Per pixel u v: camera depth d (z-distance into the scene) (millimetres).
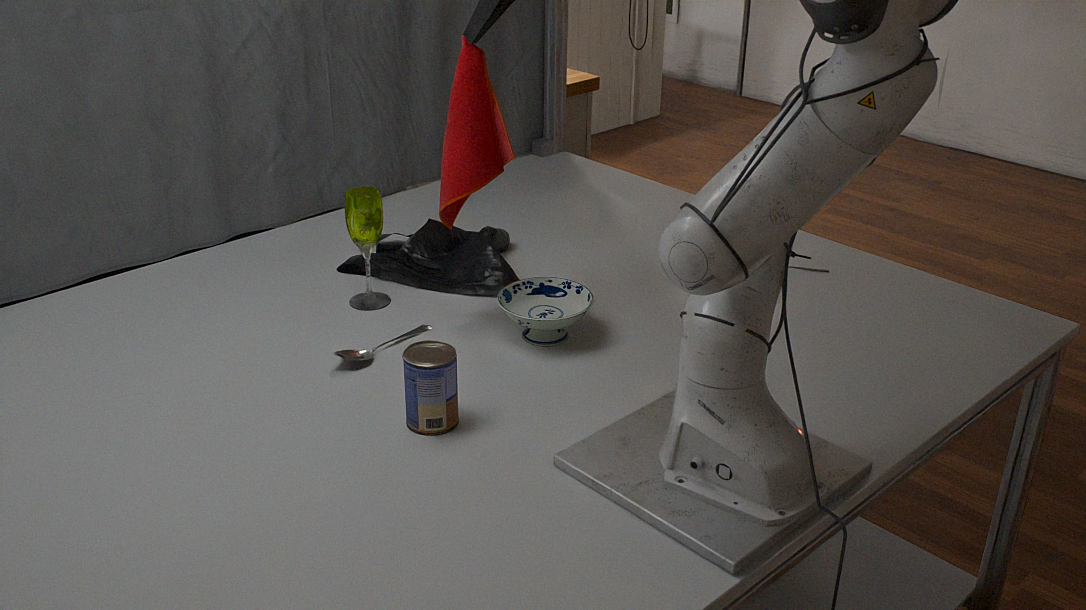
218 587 1210
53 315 1812
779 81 5966
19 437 1479
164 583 1216
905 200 4677
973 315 1847
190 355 1692
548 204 2307
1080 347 3474
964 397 1601
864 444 1485
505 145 1651
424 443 1476
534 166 2531
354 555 1262
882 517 2661
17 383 1610
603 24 5269
